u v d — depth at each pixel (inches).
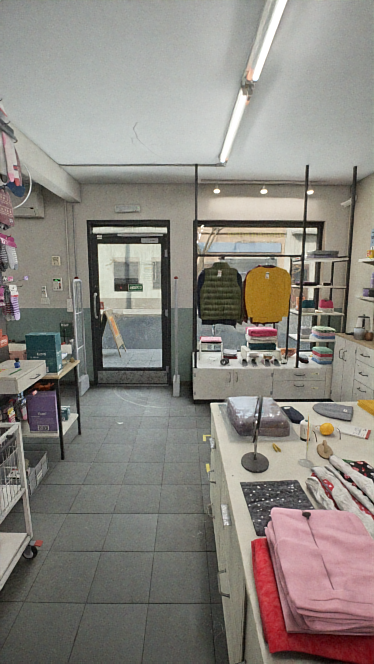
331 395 148.57
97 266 169.43
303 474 50.67
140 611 56.66
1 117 82.03
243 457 54.89
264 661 25.19
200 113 92.35
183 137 108.67
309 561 27.81
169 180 157.86
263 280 150.82
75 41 62.75
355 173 135.23
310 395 150.78
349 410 73.27
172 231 166.52
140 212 164.82
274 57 67.73
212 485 76.20
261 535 38.31
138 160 130.37
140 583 62.18
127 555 68.75
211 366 151.60
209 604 57.99
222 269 149.72
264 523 40.05
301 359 157.70
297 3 53.46
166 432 125.12
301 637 25.08
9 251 87.37
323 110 89.72
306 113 91.63
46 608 56.83
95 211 164.53
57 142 111.81
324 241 168.95
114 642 51.42
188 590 60.76
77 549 70.13
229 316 153.04
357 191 156.80
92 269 169.49
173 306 172.92
